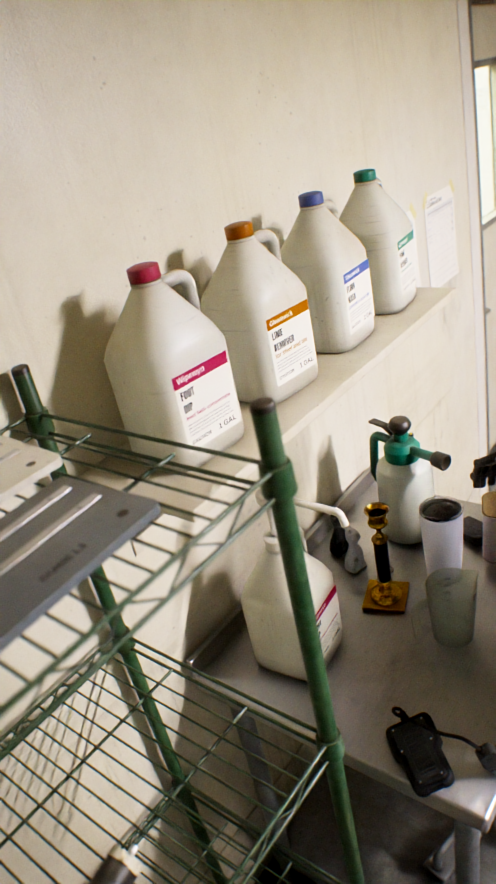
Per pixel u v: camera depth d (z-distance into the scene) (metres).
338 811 0.899
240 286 1.020
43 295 0.917
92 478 0.994
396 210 1.324
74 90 0.902
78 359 0.982
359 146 1.510
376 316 1.378
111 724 1.150
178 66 1.044
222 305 1.045
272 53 1.221
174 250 1.102
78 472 1.013
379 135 1.575
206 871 1.458
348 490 1.674
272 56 1.222
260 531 1.424
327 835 1.593
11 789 0.995
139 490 0.933
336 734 0.828
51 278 0.923
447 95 1.845
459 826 1.031
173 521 1.201
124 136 0.983
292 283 1.055
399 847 1.530
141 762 1.228
